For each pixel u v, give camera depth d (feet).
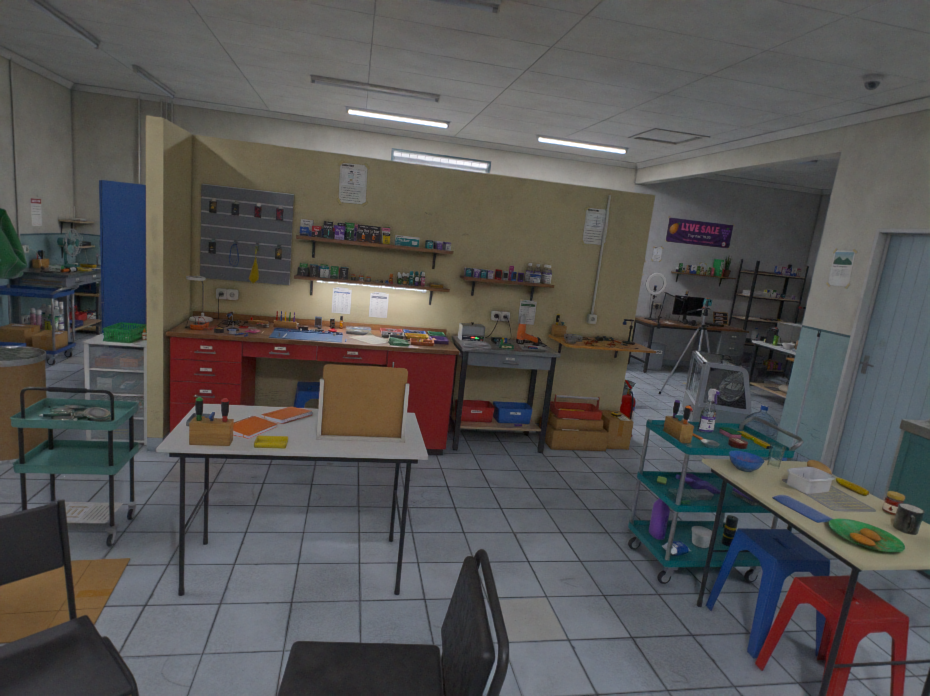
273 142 24.209
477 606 4.554
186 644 7.254
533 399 16.589
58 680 4.714
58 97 21.613
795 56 11.661
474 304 15.668
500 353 14.375
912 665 8.335
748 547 8.569
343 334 14.194
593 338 16.384
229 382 12.874
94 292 23.156
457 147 25.615
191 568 8.799
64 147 22.294
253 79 18.583
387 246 14.274
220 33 14.167
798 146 17.342
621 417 16.425
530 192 15.294
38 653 4.969
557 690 7.149
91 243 23.771
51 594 7.871
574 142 23.052
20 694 4.545
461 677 4.352
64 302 19.827
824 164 22.560
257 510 10.744
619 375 16.927
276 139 24.205
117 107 22.904
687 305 28.556
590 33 11.602
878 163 14.629
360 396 8.310
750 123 17.422
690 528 10.944
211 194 13.840
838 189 15.794
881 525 7.165
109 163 23.271
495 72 14.974
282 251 14.414
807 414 16.336
